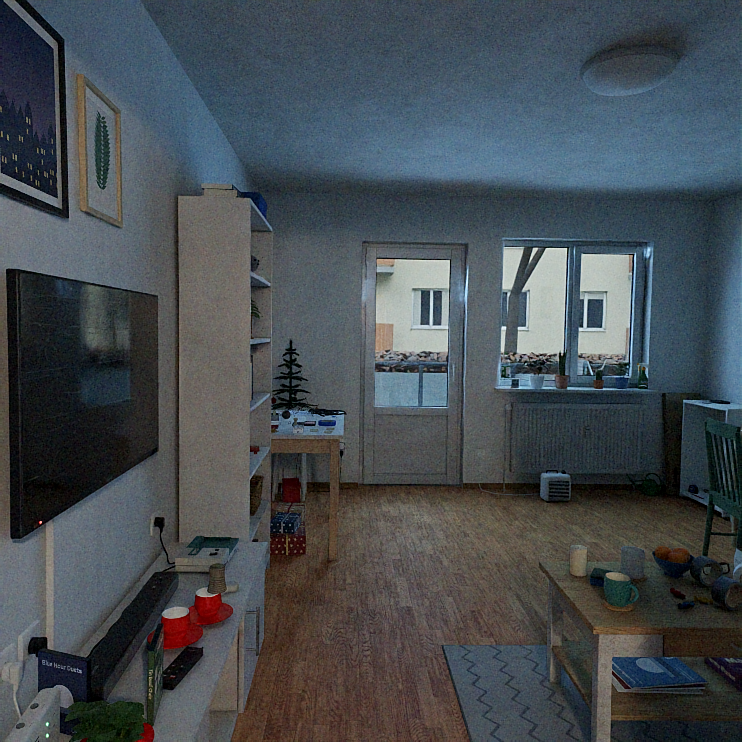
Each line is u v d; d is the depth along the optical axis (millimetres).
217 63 2755
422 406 5560
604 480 5543
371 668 2553
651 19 2330
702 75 2823
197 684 1597
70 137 1692
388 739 2120
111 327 1819
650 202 5415
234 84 2983
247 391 2747
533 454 5395
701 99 3105
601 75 2653
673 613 2074
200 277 2709
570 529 4400
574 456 5415
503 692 2395
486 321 5413
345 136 3737
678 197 5285
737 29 2407
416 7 2255
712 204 5435
